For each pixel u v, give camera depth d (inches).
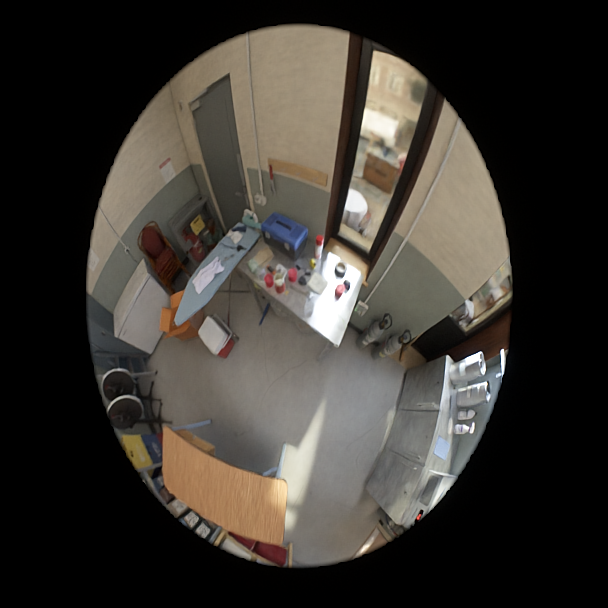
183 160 54.37
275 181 42.71
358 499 36.81
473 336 32.47
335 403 59.75
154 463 21.38
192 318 62.61
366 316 60.44
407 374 60.75
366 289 50.42
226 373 63.64
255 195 50.75
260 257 47.72
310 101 20.16
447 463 17.77
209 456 25.49
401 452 35.14
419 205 21.98
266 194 49.11
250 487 23.20
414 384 51.12
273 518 18.96
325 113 20.99
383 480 33.07
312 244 51.97
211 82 19.81
